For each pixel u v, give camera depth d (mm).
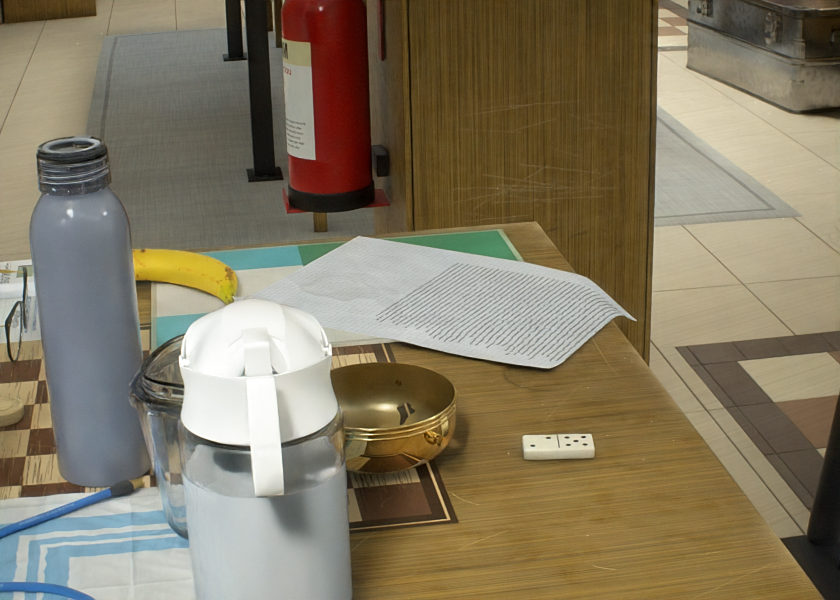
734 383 2893
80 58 6015
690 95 5130
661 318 3220
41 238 921
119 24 6710
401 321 1233
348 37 2473
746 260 3550
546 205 2477
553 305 1258
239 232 3823
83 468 971
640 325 2582
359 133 2543
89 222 918
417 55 2354
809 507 2421
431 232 1457
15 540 909
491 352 1175
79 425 960
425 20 2336
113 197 937
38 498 962
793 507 2425
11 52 6211
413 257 1379
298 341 758
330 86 2489
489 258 1371
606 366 1146
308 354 757
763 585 845
